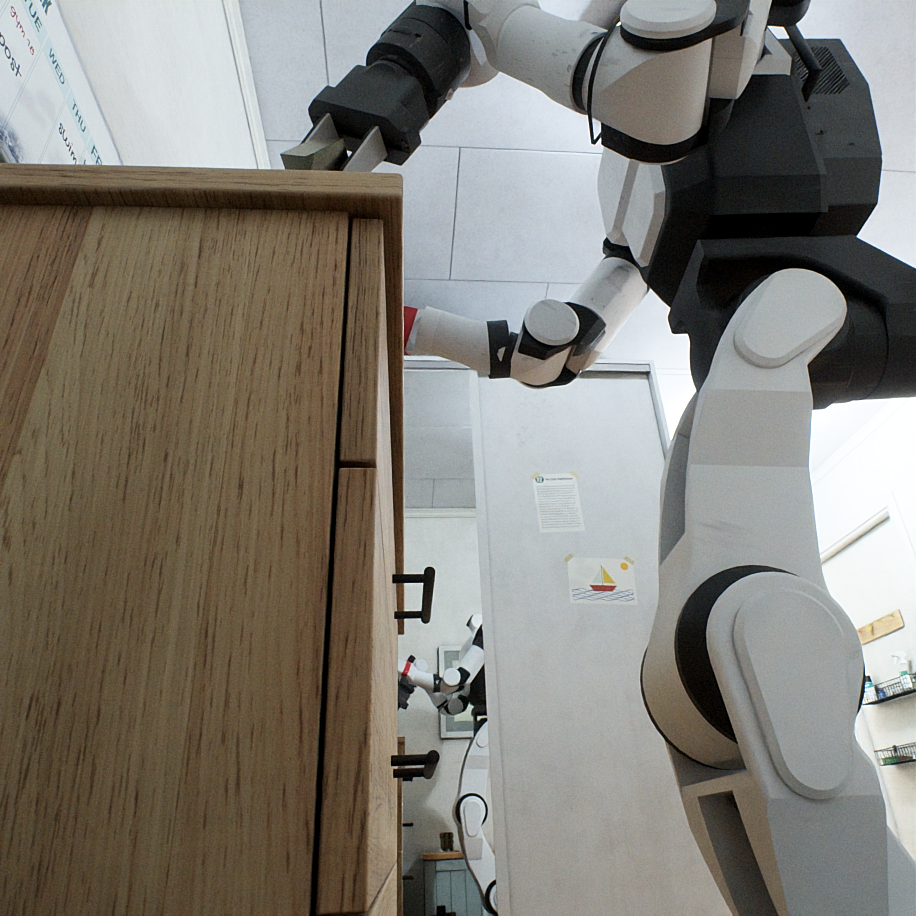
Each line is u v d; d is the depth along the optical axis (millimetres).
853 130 771
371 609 291
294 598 289
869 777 447
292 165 636
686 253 786
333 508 320
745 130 744
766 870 455
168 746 257
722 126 633
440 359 2440
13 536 292
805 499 592
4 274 361
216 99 1689
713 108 620
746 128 745
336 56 1916
